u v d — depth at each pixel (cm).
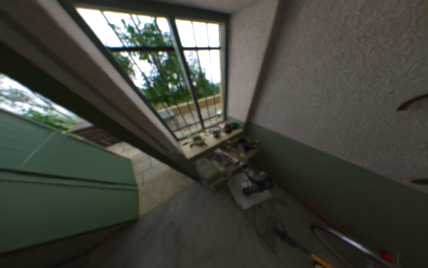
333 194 86.2
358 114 49.2
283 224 113.3
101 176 123.6
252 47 64.0
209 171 96.6
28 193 67.4
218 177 94.6
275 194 139.3
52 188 78.6
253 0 50.7
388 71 37.4
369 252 60.2
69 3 35.0
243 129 129.4
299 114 70.6
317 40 46.1
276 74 67.5
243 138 135.2
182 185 161.7
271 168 140.7
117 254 105.2
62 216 73.9
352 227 90.4
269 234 107.7
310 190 105.2
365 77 41.8
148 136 52.1
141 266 97.3
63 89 26.6
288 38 53.1
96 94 30.8
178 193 151.7
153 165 202.1
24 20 19.1
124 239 114.3
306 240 102.0
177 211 132.5
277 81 69.5
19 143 83.0
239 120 123.7
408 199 52.5
